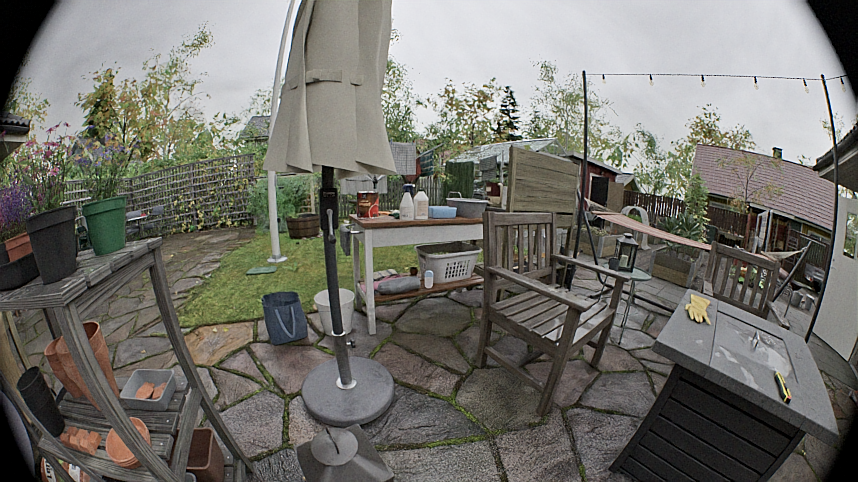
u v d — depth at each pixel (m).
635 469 0.573
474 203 1.904
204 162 5.196
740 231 4.834
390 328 1.857
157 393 0.372
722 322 0.560
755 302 1.861
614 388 1.155
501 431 0.983
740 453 0.218
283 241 4.390
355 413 0.999
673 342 0.507
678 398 0.496
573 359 1.476
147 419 0.297
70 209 0.120
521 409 1.113
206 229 5.829
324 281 2.586
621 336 1.562
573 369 1.379
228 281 2.419
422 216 1.735
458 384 1.303
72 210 0.127
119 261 0.241
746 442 0.215
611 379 1.233
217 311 1.764
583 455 0.786
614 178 9.691
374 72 0.728
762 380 0.229
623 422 0.905
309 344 1.544
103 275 0.190
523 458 0.831
